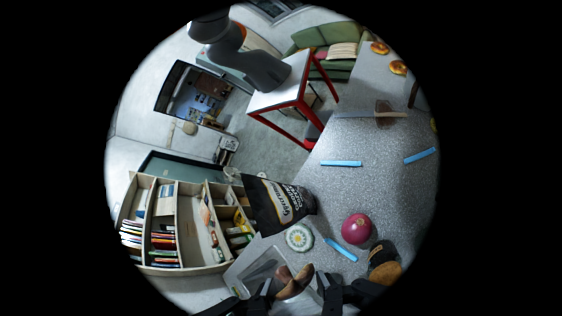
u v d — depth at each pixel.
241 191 1.878
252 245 0.455
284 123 1.742
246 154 2.360
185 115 5.718
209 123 3.715
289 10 0.474
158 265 0.285
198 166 2.346
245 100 3.169
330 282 0.056
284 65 0.423
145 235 0.389
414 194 0.114
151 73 0.752
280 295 0.056
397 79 0.128
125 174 0.648
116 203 0.272
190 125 1.904
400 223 0.126
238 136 2.846
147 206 0.572
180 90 4.570
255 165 2.060
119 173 0.547
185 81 4.425
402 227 0.118
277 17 0.681
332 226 0.256
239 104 3.464
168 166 1.665
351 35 0.416
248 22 0.836
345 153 0.271
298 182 0.363
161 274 0.280
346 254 0.196
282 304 0.360
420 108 0.086
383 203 0.175
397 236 0.121
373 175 0.208
